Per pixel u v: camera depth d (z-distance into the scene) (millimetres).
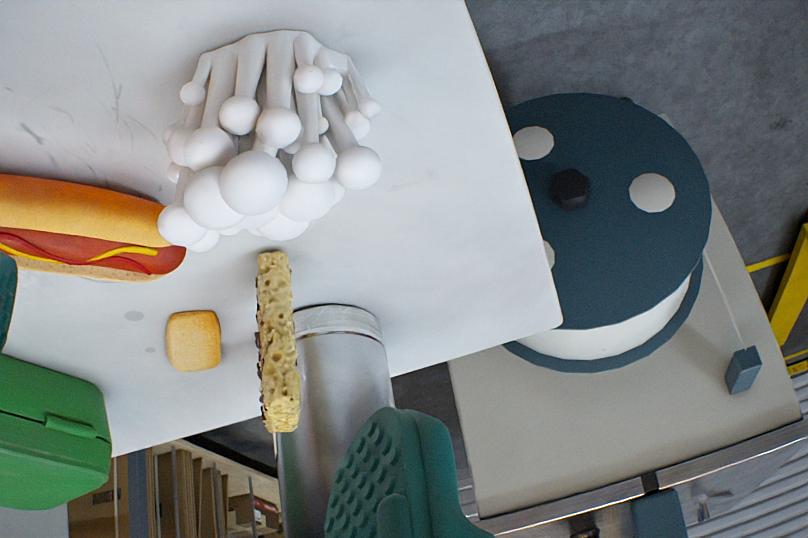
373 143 267
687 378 925
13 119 213
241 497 2856
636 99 1209
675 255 769
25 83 199
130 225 249
